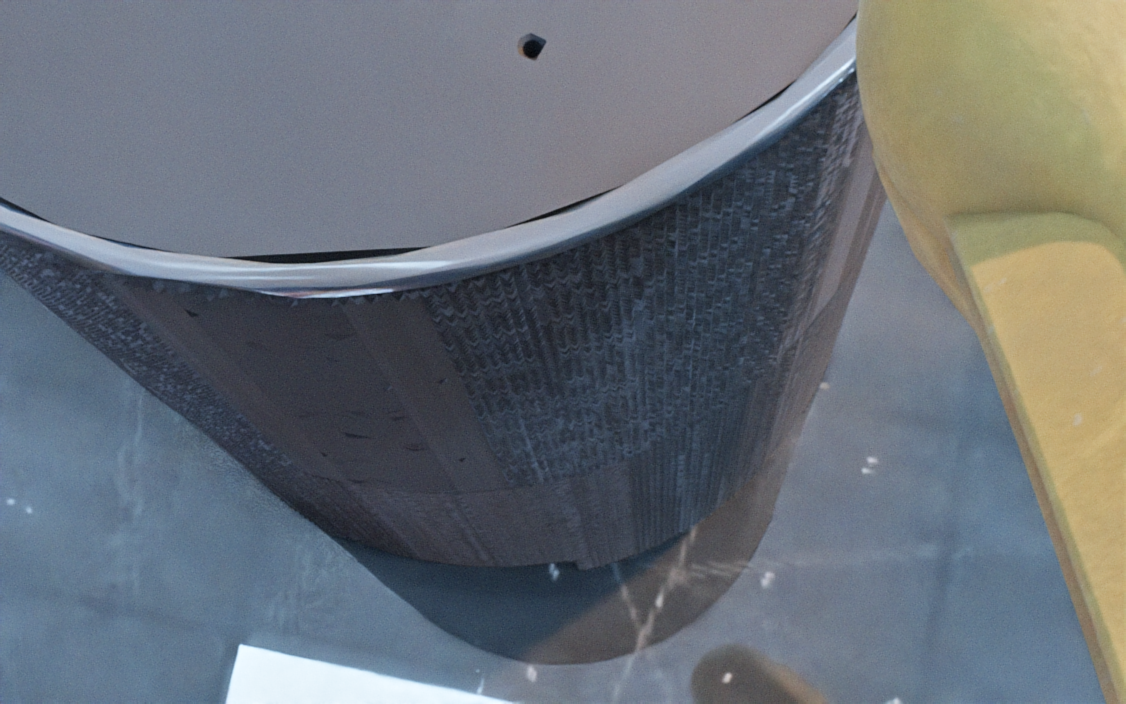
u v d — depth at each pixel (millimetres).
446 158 109
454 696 256
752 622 250
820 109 107
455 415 144
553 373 135
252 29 113
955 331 253
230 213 111
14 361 280
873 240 259
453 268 107
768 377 178
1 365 281
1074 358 52
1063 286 55
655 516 215
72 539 272
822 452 253
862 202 147
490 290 112
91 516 272
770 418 205
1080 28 57
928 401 252
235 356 129
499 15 110
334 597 262
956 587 245
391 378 131
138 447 273
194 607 266
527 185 107
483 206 108
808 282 153
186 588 267
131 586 269
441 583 260
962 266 61
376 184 109
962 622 244
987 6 59
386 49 111
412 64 111
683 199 108
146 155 113
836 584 249
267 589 265
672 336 137
